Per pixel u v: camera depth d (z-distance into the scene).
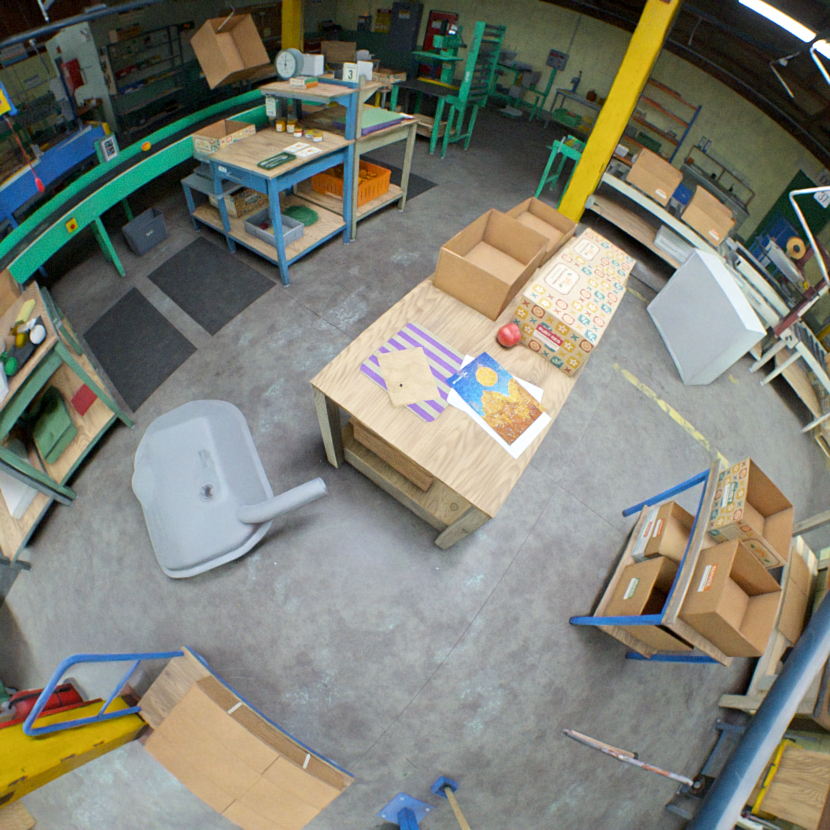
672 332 2.538
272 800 0.844
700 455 2.218
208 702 0.989
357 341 1.275
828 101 1.204
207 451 1.407
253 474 1.531
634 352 2.501
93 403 1.548
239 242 2.187
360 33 4.647
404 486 1.669
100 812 0.702
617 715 1.447
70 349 1.651
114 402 1.577
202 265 2.293
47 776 0.384
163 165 1.827
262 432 1.862
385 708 1.395
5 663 0.907
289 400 1.958
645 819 1.085
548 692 1.497
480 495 1.109
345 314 2.245
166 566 1.335
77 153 1.607
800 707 0.836
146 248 2.286
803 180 2.547
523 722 1.419
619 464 2.082
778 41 1.061
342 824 1.057
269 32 3.790
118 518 1.529
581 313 1.215
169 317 2.079
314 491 1.339
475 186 3.156
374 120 1.809
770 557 0.987
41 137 4.287
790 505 1.060
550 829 1.101
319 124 1.856
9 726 0.381
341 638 1.513
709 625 0.904
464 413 1.215
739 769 0.140
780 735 0.137
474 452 1.164
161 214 2.182
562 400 1.295
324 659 1.458
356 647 1.505
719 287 1.947
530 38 3.546
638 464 2.103
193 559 1.290
